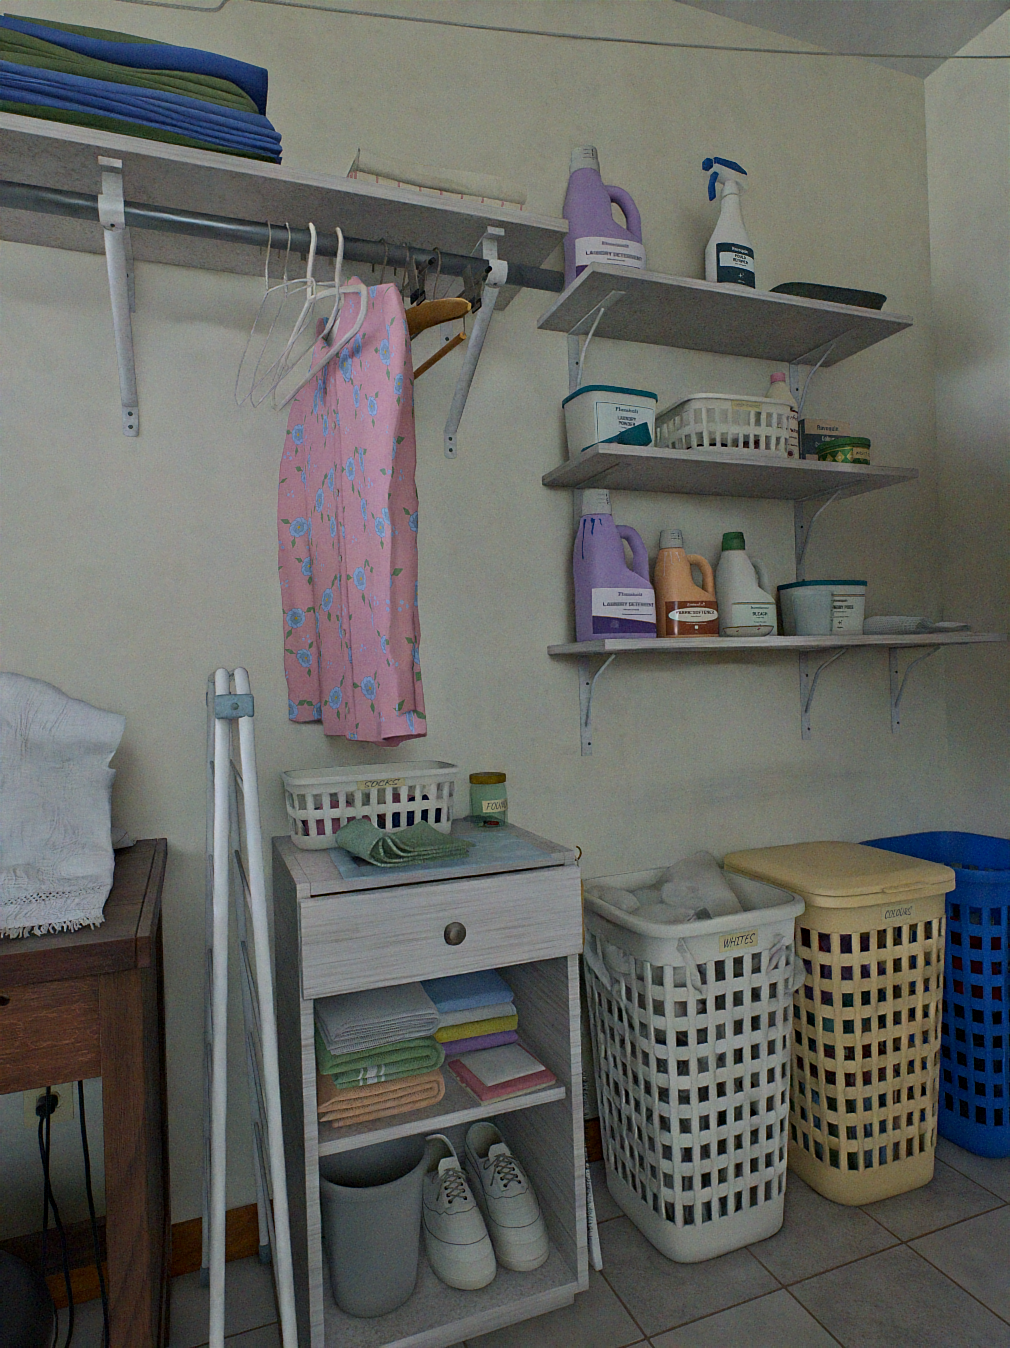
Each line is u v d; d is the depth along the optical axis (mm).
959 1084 1669
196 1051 1381
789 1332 1202
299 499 1415
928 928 1591
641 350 1717
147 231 1282
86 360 1337
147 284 1372
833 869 1536
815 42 1890
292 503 1421
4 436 1293
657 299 1517
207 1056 1291
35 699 1003
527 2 1634
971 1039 1599
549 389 1638
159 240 1309
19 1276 744
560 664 1637
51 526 1315
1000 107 1836
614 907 1400
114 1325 775
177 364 1387
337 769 1439
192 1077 1378
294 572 1412
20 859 970
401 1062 1174
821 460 1676
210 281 1409
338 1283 1163
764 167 1840
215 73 1153
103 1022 776
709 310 1571
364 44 1513
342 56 1498
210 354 1407
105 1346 1134
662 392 1734
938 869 1527
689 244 1764
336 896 1081
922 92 2018
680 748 1736
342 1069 1144
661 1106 1336
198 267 1397
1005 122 1826
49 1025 772
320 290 1476
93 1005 785
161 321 1379
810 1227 1426
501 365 1602
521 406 1616
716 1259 1355
